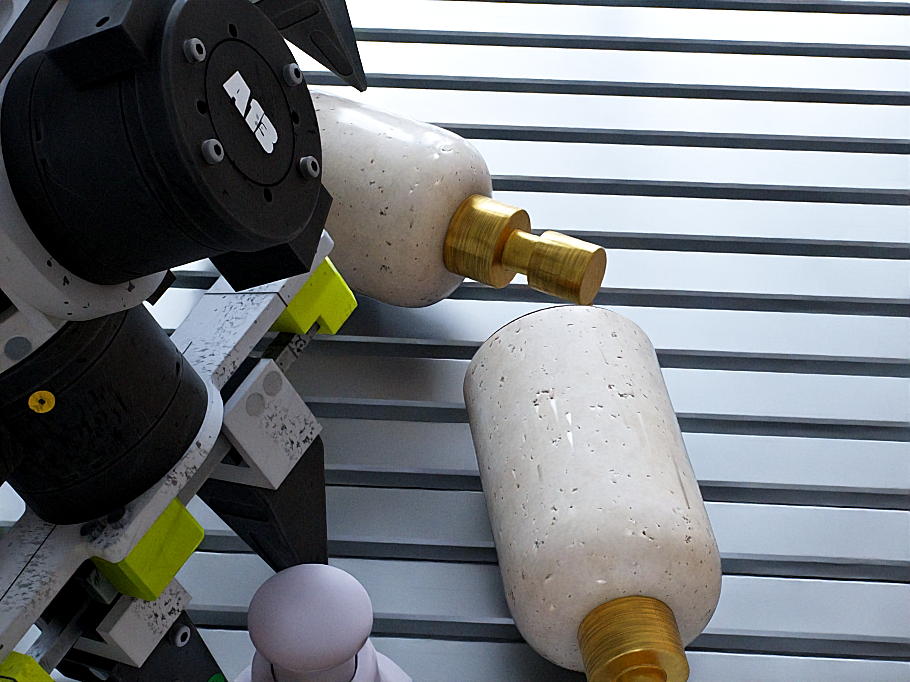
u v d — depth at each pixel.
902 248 0.829
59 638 0.475
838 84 0.901
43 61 0.406
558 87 0.906
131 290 0.428
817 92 0.900
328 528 0.722
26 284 0.406
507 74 0.906
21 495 0.473
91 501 0.464
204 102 0.388
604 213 0.841
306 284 0.522
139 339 0.461
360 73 0.801
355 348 0.793
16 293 0.409
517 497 0.649
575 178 0.857
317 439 0.527
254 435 0.497
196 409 0.475
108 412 0.454
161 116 0.379
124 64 0.383
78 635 0.479
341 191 0.746
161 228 0.395
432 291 0.762
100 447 0.456
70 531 0.469
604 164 0.863
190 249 0.402
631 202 0.846
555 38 0.927
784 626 0.692
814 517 0.726
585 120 0.884
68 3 0.431
